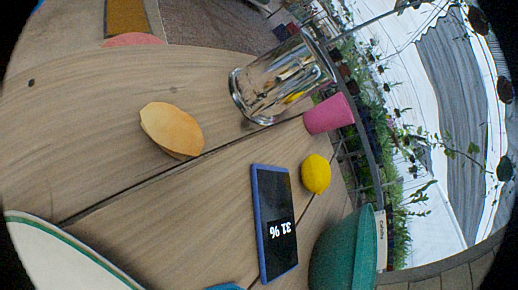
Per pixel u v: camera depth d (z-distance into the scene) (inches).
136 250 3.17
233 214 6.21
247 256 5.89
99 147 3.26
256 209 6.80
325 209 12.46
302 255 8.44
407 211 145.86
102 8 20.05
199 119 6.44
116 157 3.64
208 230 5.19
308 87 7.13
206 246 4.88
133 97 4.47
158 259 3.53
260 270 5.84
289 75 6.79
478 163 30.76
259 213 6.73
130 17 28.33
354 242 6.56
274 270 6.07
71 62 2.43
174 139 4.62
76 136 2.67
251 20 92.59
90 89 3.17
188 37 45.74
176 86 5.99
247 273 5.53
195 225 4.92
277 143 10.06
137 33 14.60
